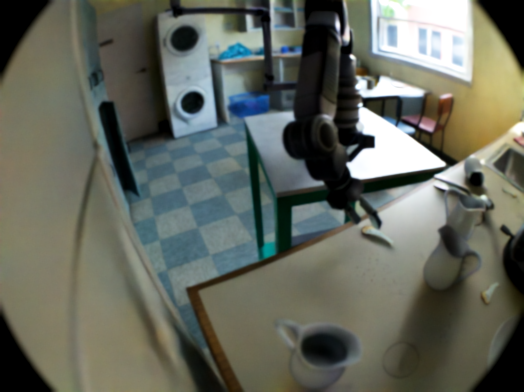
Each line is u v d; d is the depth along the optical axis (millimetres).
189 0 2932
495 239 410
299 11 3419
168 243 1784
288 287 403
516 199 509
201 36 2731
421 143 2781
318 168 372
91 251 146
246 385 271
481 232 437
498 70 1423
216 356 308
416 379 236
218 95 3712
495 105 1629
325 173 368
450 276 315
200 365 425
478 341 246
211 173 2540
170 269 1587
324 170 366
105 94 1880
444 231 340
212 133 3399
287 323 249
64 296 85
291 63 4156
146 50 3086
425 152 796
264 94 3938
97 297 126
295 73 4332
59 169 123
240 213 2020
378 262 424
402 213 524
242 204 2111
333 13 375
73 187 143
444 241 351
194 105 3604
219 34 3436
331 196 399
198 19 2654
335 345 285
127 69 2970
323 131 328
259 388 266
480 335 253
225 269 1581
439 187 574
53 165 114
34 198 83
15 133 69
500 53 1303
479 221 467
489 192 553
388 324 323
